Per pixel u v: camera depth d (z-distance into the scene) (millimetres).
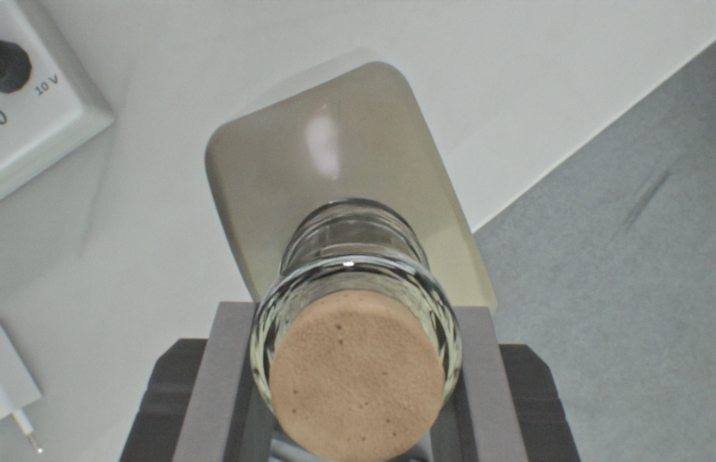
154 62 335
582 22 319
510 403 93
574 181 1104
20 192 342
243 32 332
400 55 326
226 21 332
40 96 303
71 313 341
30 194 341
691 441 1099
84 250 340
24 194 342
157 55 335
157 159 336
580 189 1104
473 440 87
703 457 1098
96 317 340
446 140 325
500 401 93
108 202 338
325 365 84
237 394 94
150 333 338
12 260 343
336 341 84
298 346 84
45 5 339
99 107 320
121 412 340
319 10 329
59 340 342
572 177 1104
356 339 84
